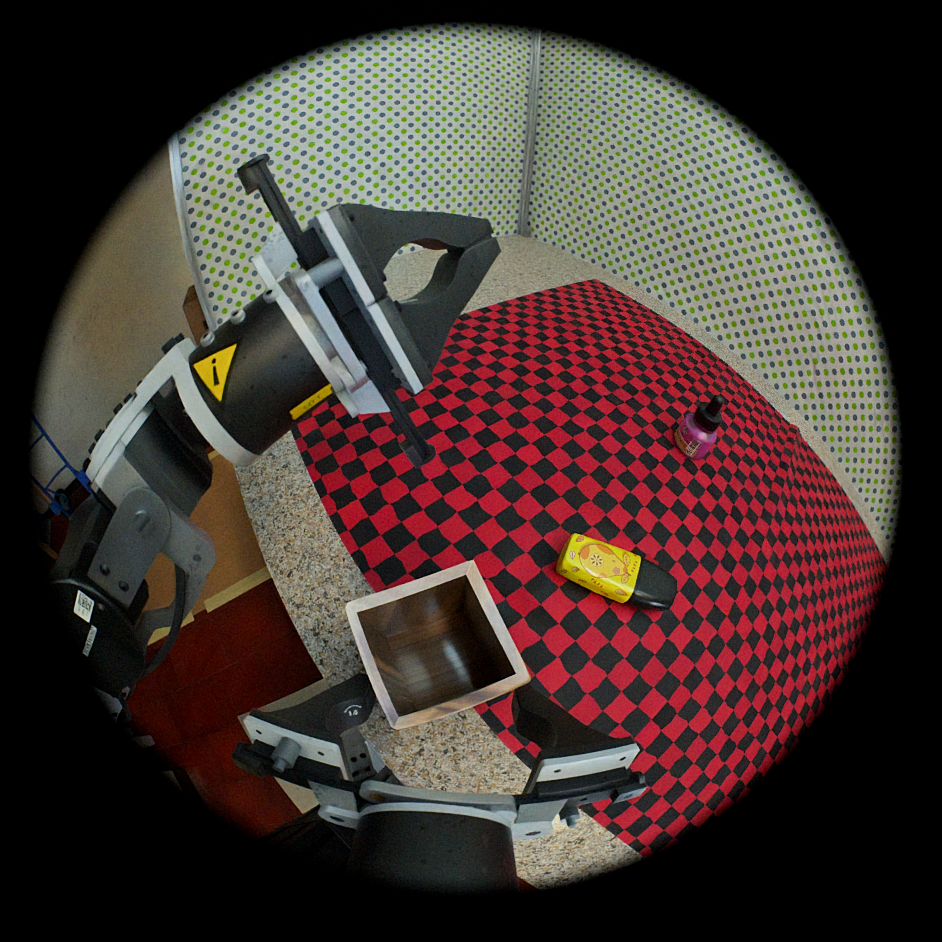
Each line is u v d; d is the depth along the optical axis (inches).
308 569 11.24
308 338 4.28
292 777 3.25
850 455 13.95
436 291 5.86
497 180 27.55
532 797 3.38
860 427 12.30
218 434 4.06
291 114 12.22
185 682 28.95
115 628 2.74
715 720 7.34
